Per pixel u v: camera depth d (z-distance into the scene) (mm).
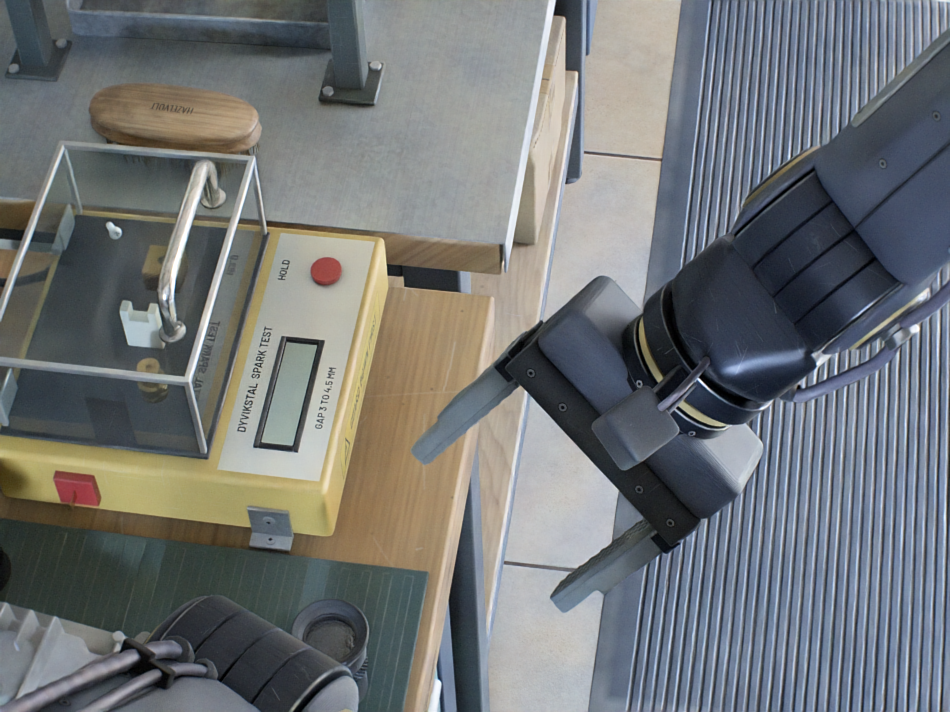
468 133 1321
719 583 2082
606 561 923
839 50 2561
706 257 832
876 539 2108
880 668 2013
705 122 2486
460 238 1266
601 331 861
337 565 1107
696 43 2573
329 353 1134
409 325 1212
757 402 863
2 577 1100
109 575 1106
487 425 1974
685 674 2018
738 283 824
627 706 2001
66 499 1115
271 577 1103
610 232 2385
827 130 2473
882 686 2000
